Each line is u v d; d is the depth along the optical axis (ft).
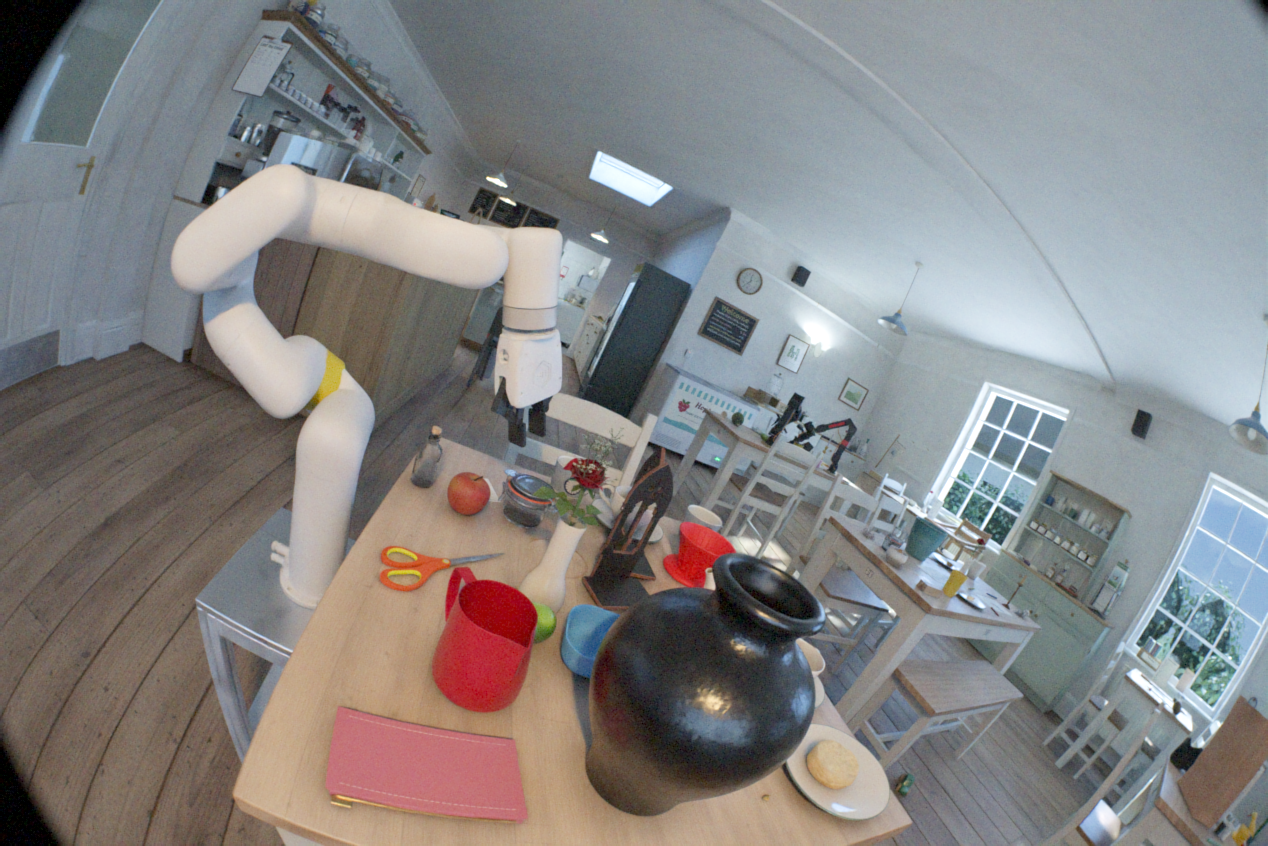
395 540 1.693
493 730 1.117
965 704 4.264
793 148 9.080
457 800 0.802
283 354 1.399
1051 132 3.923
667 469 2.076
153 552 2.352
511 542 2.158
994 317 11.766
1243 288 2.648
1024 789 4.628
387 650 1.175
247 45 3.329
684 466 11.792
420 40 8.360
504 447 9.785
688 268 18.474
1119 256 5.074
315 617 1.102
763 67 6.392
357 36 6.376
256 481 4.321
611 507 2.863
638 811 1.010
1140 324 6.146
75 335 2.488
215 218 0.887
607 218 25.567
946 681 4.723
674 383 15.285
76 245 1.894
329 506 1.640
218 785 1.307
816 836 1.114
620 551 2.170
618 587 2.136
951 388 16.198
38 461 1.338
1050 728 7.015
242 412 5.270
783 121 8.071
